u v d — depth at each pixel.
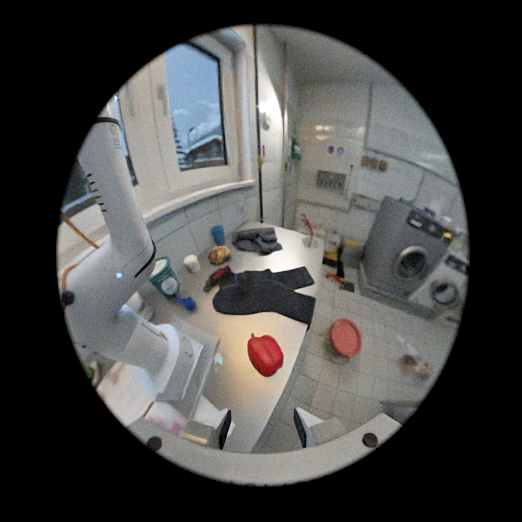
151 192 0.323
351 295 1.241
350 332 0.724
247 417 0.123
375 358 0.625
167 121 0.246
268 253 0.533
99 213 0.161
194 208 0.455
